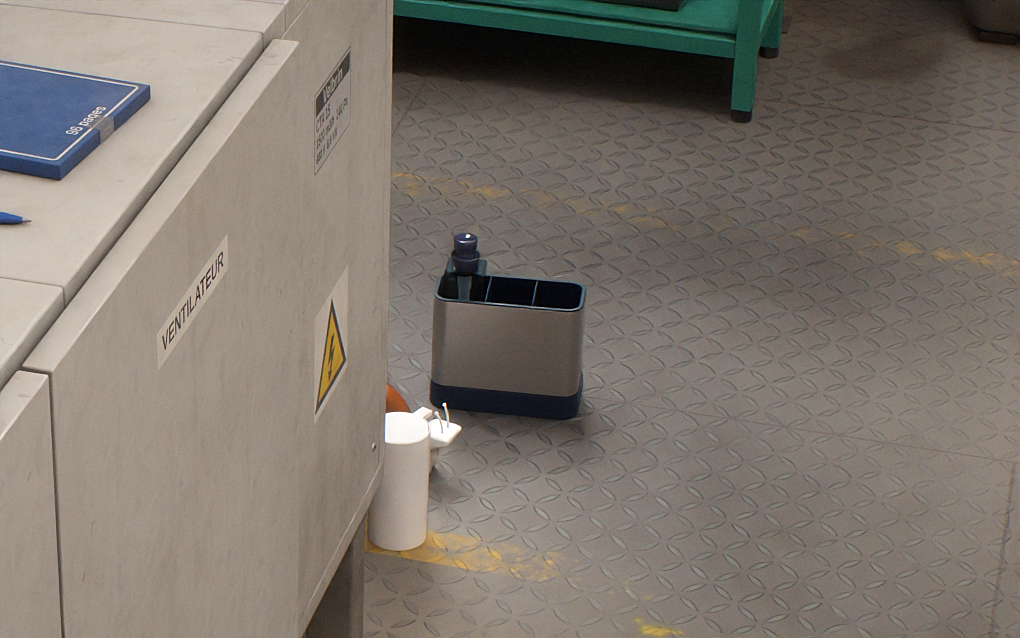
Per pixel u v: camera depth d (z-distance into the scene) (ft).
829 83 13.976
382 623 9.999
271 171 6.876
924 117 13.566
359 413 8.561
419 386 11.480
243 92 6.687
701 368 11.487
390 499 10.293
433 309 11.144
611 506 10.595
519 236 12.630
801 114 13.658
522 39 14.647
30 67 6.682
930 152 13.209
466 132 13.648
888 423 11.017
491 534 10.472
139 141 6.367
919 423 11.003
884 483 10.626
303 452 7.947
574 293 11.145
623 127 13.615
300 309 7.668
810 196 12.848
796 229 12.557
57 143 6.289
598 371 11.510
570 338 10.987
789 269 12.219
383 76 8.208
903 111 13.639
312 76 7.423
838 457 10.812
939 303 11.874
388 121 8.355
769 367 11.464
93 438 5.849
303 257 7.615
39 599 5.672
